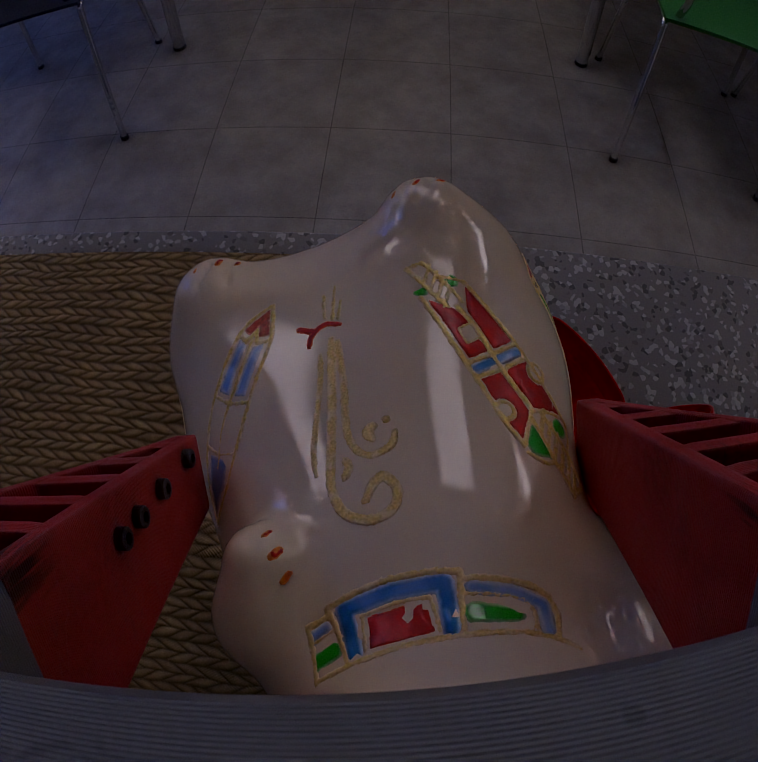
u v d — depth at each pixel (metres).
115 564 0.071
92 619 0.063
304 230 1.350
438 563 0.084
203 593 0.186
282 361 0.110
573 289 0.232
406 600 0.082
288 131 1.478
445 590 0.082
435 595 0.082
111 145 1.482
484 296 0.110
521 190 1.399
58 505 0.069
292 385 0.107
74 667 0.056
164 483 0.088
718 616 0.053
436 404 0.098
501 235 0.120
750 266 1.330
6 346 0.221
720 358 0.221
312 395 0.104
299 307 0.116
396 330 0.107
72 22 1.777
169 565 0.089
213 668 0.176
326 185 1.402
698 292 0.233
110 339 0.221
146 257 0.236
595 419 0.096
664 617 0.068
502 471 0.092
